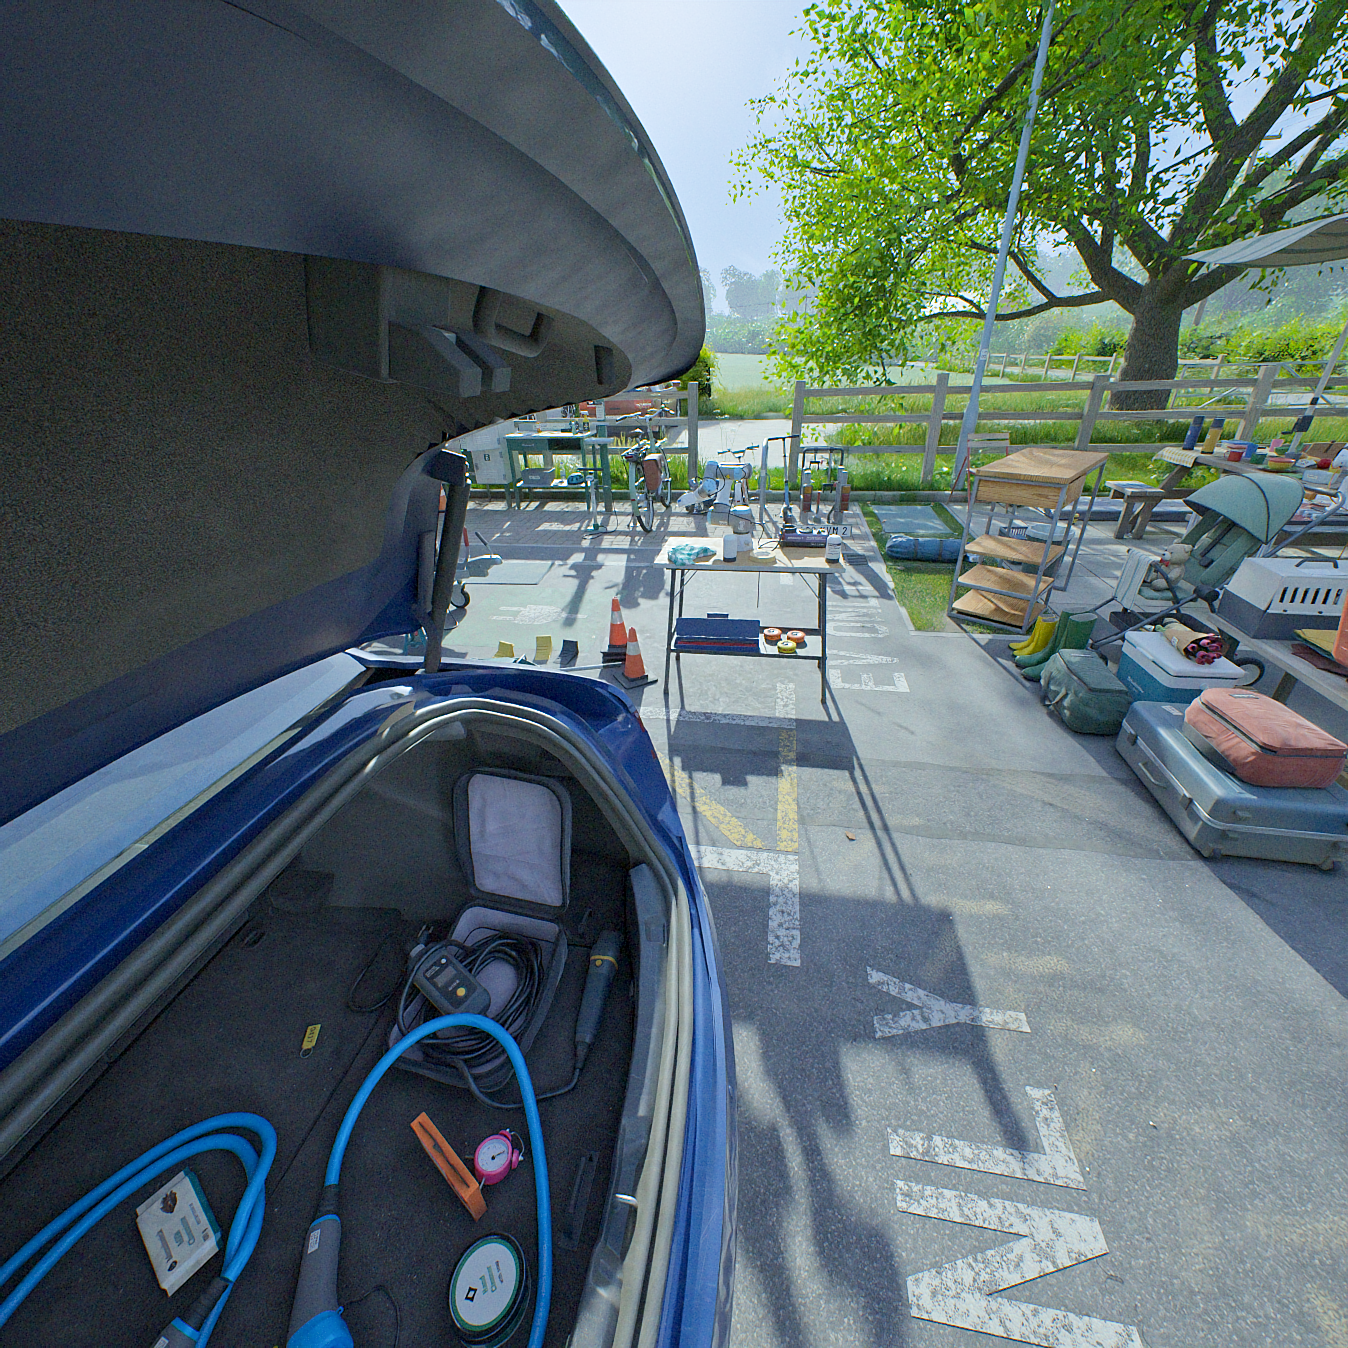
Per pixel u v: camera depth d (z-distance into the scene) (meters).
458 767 1.348
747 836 2.271
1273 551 2.777
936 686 3.224
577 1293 0.820
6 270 0.443
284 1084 1.069
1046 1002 1.668
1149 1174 1.319
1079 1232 1.236
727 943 1.865
